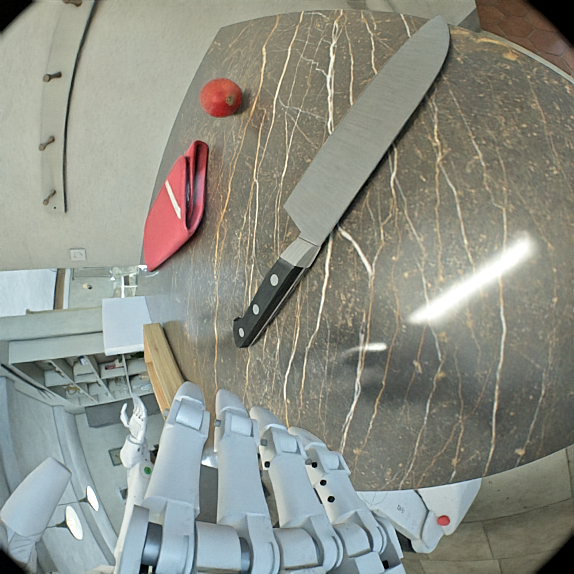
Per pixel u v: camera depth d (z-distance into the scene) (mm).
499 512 343
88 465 2941
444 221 83
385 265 108
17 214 455
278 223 168
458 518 285
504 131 51
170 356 434
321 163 123
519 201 55
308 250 130
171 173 296
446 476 75
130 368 2094
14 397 1125
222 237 237
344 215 124
